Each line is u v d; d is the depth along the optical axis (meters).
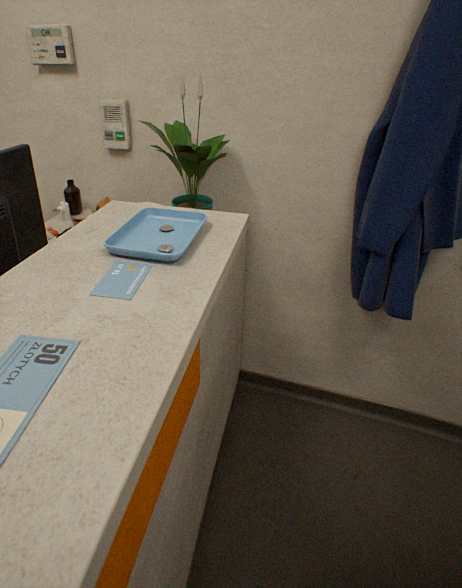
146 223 0.671
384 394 1.520
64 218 1.513
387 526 1.239
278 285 1.482
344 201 1.283
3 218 0.636
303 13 1.120
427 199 1.113
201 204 1.329
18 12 1.392
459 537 1.242
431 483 1.352
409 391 1.481
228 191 1.397
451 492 1.336
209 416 1.096
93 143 1.499
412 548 1.204
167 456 0.711
